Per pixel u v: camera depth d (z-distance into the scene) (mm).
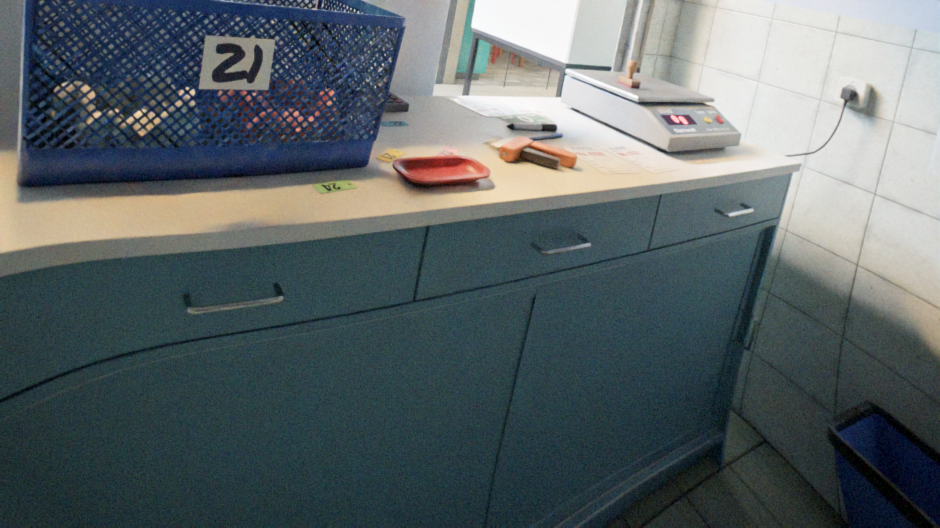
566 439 1184
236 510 772
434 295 884
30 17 639
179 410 704
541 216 981
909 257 1425
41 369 610
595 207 1054
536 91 5812
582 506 1248
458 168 1002
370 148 936
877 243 1476
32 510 649
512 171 1047
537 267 998
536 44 3084
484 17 3518
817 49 1663
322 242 765
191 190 759
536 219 976
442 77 5353
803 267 1616
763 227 1434
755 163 1386
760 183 1380
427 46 1498
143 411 681
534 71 6892
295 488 817
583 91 1542
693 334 1391
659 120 1357
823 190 1599
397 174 940
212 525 758
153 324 660
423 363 908
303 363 789
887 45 1506
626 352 1243
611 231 1092
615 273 1164
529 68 7029
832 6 1640
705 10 1984
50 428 636
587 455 1236
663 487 1437
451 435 972
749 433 1666
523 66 6985
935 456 1356
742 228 1372
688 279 1325
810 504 1544
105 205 673
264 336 741
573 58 2901
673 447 1430
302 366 789
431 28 1495
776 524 1464
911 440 1376
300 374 789
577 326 1129
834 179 1579
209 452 736
